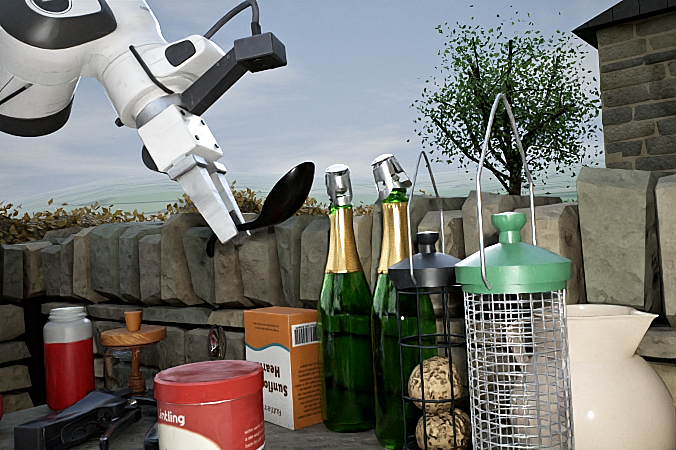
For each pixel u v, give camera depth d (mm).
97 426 830
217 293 1125
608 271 712
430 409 615
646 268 693
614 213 704
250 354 876
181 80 653
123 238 1326
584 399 508
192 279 1192
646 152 4264
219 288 1120
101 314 1361
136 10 660
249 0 644
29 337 1564
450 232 831
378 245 901
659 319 727
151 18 676
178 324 1236
